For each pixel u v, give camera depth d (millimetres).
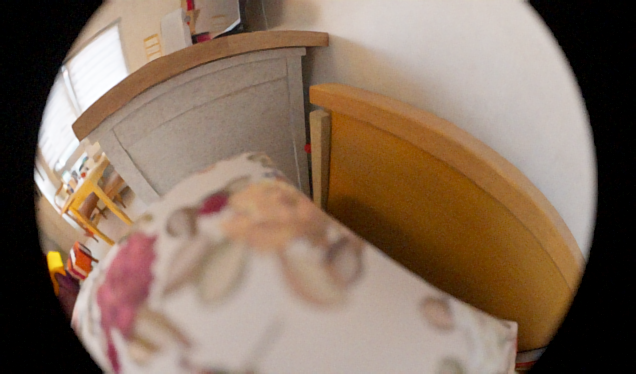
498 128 137
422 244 251
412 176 210
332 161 344
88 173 428
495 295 128
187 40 165
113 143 130
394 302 59
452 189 165
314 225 93
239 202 94
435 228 213
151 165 224
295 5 258
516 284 89
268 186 121
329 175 382
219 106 279
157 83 138
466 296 192
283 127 434
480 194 132
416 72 205
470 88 147
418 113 175
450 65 151
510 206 95
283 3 271
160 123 197
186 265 54
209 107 264
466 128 188
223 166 143
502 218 111
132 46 503
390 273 79
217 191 104
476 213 144
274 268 61
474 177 128
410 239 272
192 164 301
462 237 174
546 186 76
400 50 199
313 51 336
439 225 204
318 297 55
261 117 368
